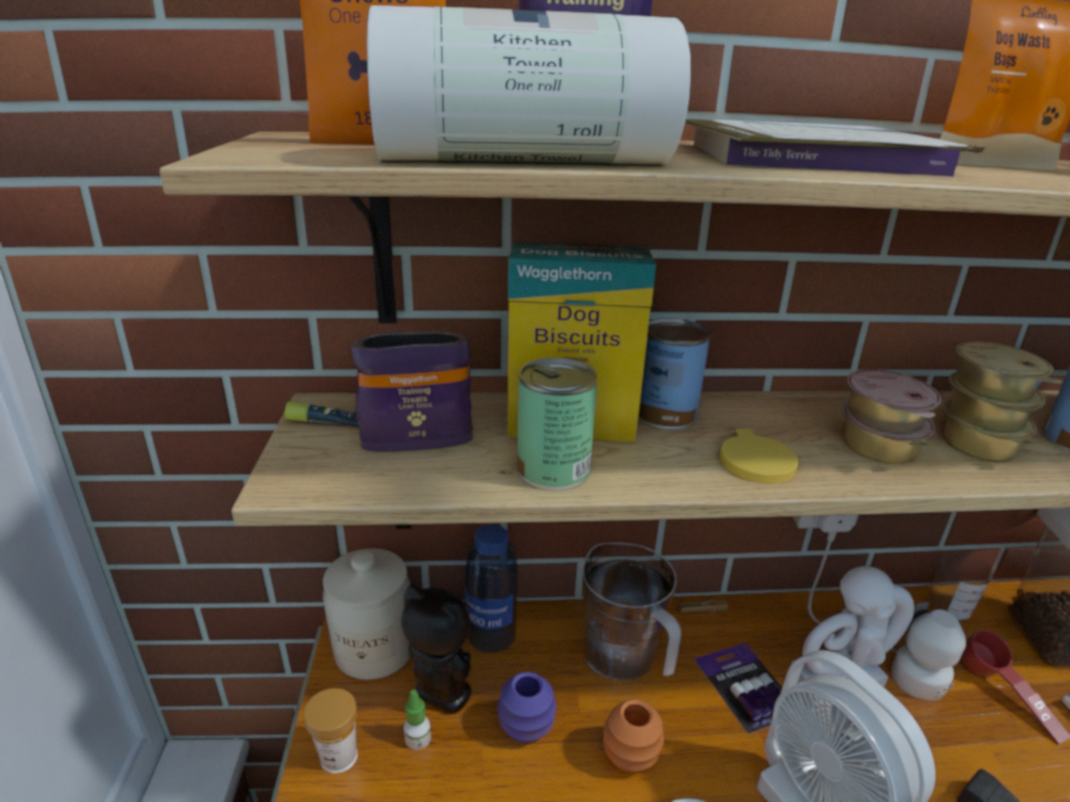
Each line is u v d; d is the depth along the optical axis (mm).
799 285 800
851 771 628
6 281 733
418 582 971
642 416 776
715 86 690
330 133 597
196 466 855
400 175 485
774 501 651
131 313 762
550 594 1000
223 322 770
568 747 791
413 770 758
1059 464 725
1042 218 781
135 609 963
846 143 540
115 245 721
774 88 695
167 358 785
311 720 716
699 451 727
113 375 795
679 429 767
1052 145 632
